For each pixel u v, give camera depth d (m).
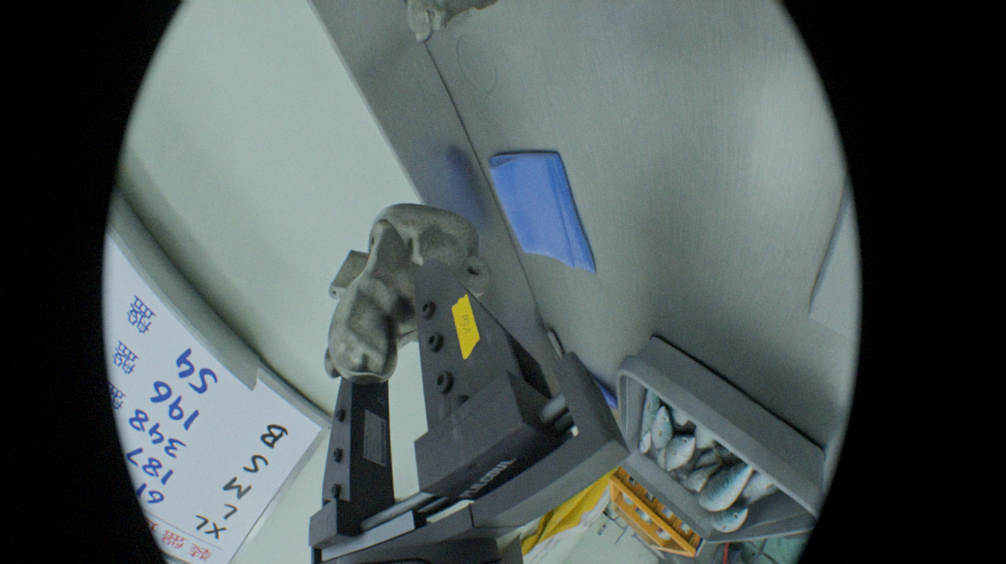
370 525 0.085
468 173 0.460
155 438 0.212
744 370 0.223
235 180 0.258
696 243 0.212
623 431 0.512
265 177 0.286
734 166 0.138
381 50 0.307
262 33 0.213
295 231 0.337
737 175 0.140
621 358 0.485
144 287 0.181
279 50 0.238
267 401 0.353
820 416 0.129
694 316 0.264
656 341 0.342
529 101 0.282
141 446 0.190
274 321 0.349
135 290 0.170
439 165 0.424
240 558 0.372
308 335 0.393
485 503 0.057
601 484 1.491
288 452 0.398
